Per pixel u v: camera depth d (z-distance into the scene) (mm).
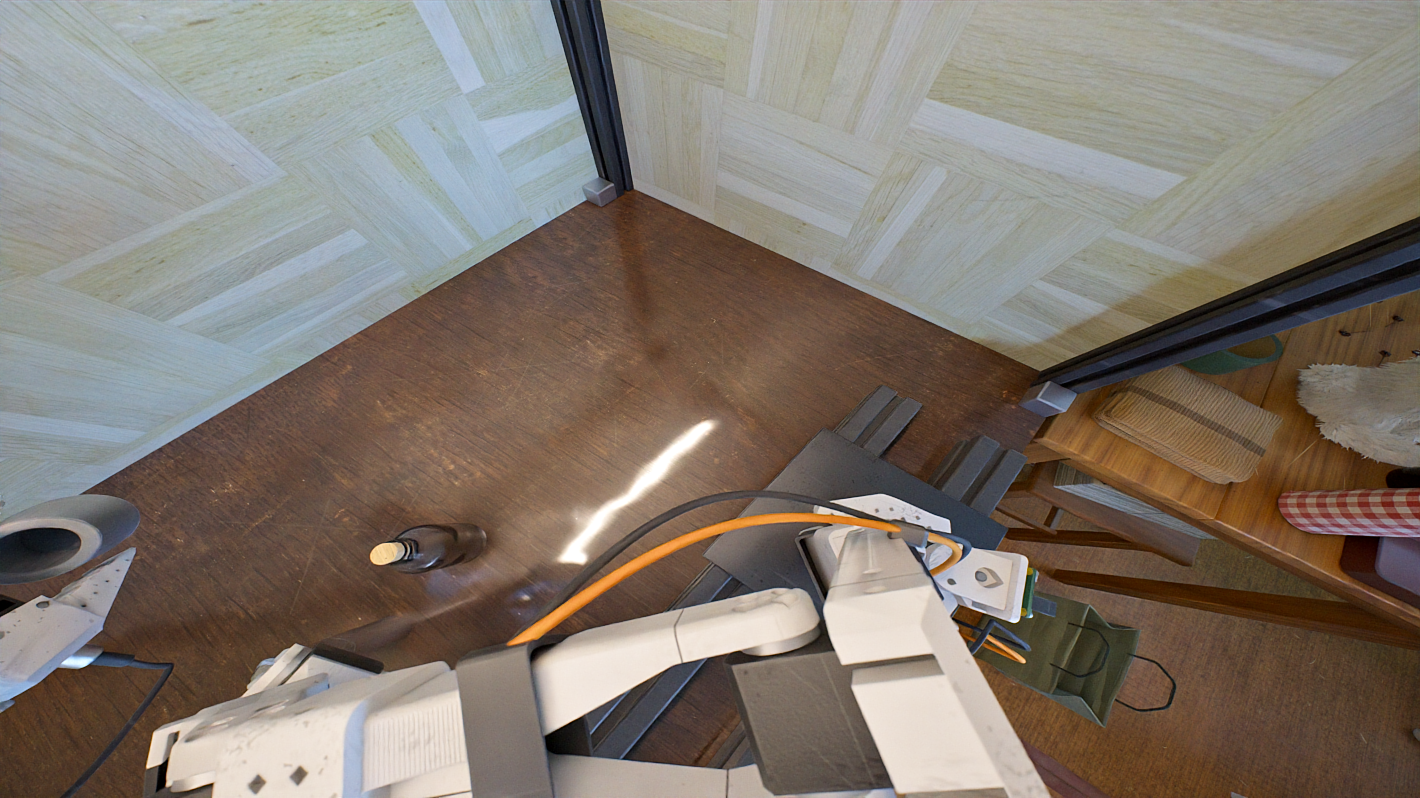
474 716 94
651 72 394
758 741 90
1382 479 519
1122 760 900
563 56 400
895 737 78
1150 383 544
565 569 345
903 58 274
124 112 242
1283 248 248
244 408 412
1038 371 436
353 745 91
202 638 321
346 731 91
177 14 231
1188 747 911
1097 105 241
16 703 302
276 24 259
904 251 404
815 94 325
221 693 305
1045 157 276
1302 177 220
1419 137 190
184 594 335
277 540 354
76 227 260
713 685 308
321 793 86
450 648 318
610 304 475
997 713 78
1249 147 221
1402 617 463
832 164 368
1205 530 571
